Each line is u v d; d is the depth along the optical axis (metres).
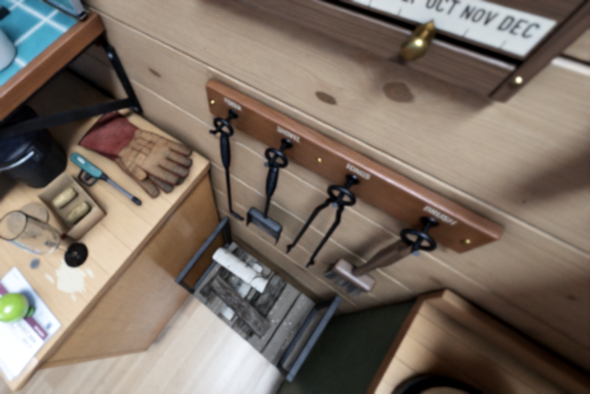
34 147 0.664
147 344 1.334
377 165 0.383
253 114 0.455
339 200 0.401
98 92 0.907
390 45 0.252
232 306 1.060
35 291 0.679
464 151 0.299
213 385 1.303
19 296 0.619
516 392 0.475
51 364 0.700
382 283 0.658
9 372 0.614
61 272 0.688
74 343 0.736
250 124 0.482
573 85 0.209
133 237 0.700
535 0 0.179
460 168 0.316
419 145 0.328
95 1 0.547
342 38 0.275
